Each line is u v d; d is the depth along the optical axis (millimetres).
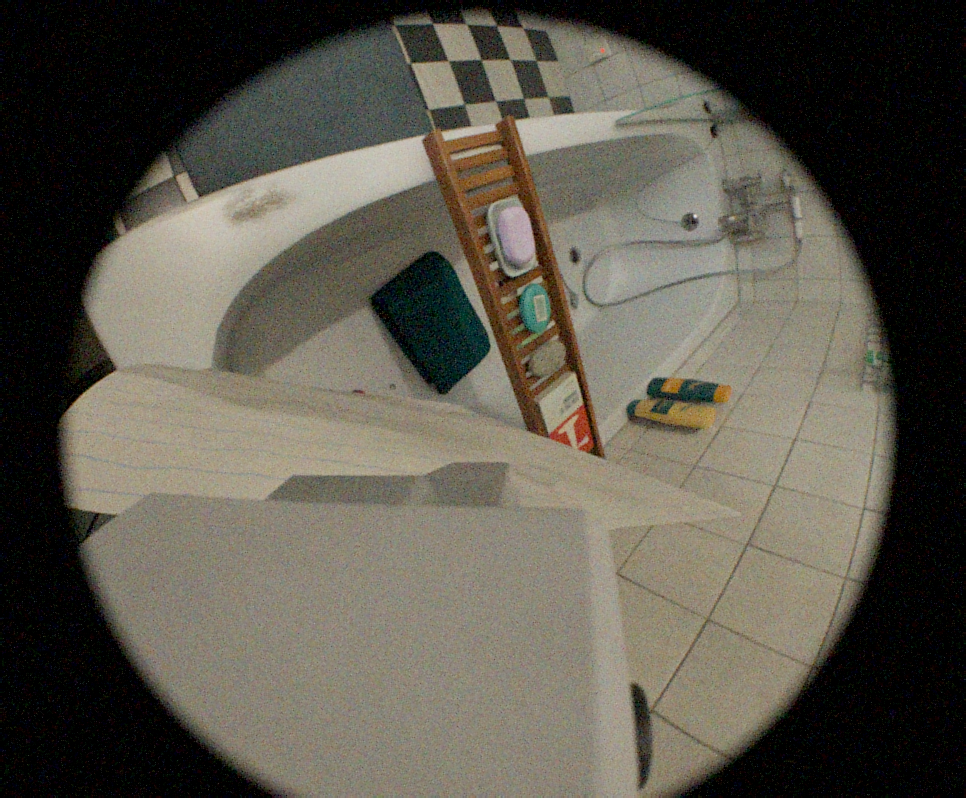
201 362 372
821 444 643
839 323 957
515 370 622
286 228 398
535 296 601
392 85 920
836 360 826
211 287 364
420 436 119
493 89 1124
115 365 321
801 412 733
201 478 56
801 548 499
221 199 350
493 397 1158
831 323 976
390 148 450
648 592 546
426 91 989
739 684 391
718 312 1209
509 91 1163
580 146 690
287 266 557
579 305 1369
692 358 1100
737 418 799
